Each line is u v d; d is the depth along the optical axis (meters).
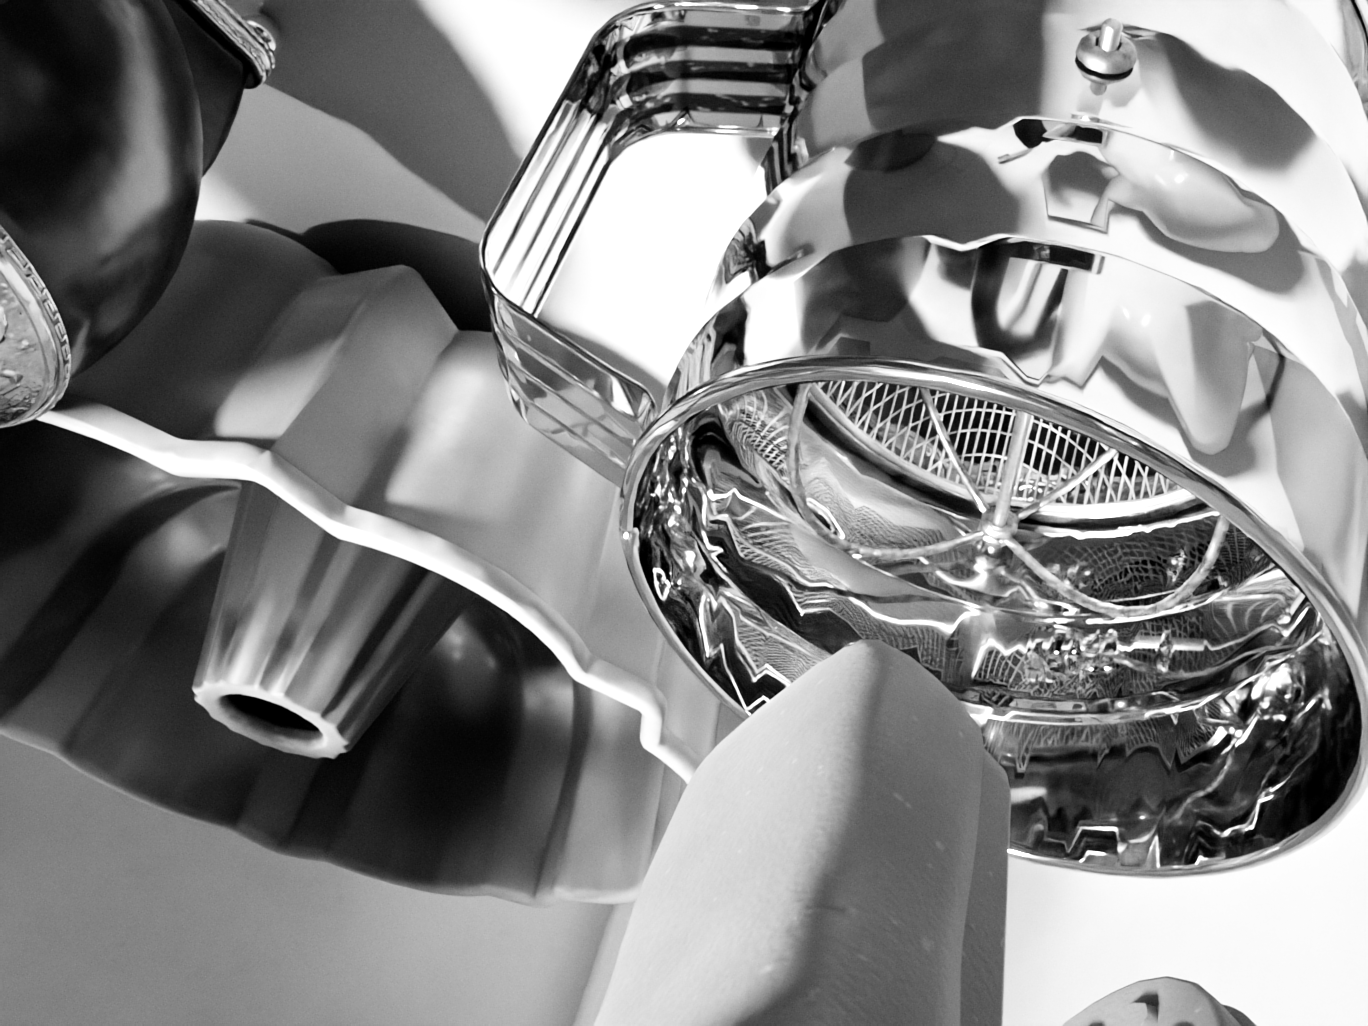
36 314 0.205
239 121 0.306
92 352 0.227
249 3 0.278
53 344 0.212
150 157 0.217
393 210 0.321
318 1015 1.055
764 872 0.054
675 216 0.304
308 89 0.294
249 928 1.056
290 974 1.057
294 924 1.072
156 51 0.219
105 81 0.206
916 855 0.055
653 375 0.353
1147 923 0.374
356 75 0.288
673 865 0.062
